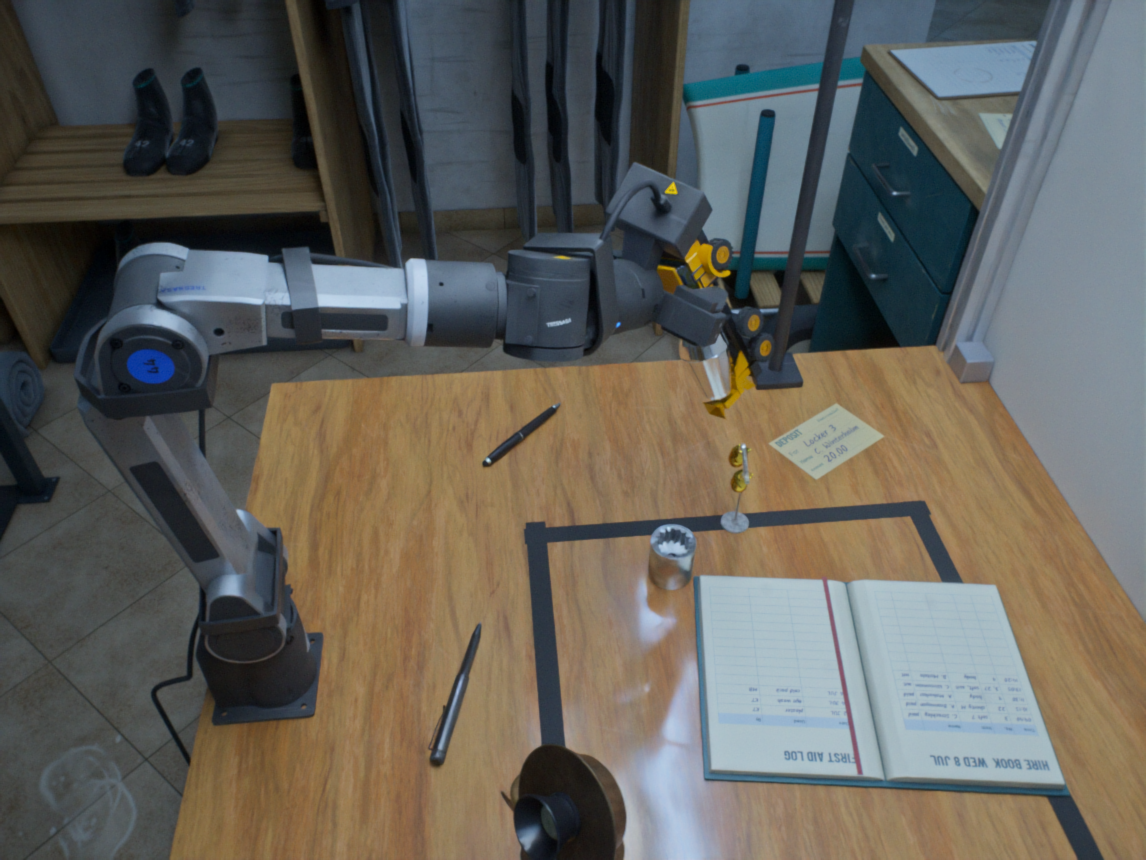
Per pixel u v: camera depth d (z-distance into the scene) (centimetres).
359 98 219.6
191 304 57.3
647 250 72.7
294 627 82.0
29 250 248.5
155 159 240.4
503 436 112.8
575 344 65.0
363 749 83.2
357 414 115.4
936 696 86.1
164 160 244.6
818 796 80.5
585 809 51.8
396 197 297.0
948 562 99.3
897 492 106.7
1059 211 103.7
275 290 59.2
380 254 296.2
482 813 79.1
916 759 81.6
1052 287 105.9
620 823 52.2
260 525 80.5
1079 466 103.0
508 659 90.1
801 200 104.2
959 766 81.2
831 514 104.1
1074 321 102.3
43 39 255.3
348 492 105.8
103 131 257.9
